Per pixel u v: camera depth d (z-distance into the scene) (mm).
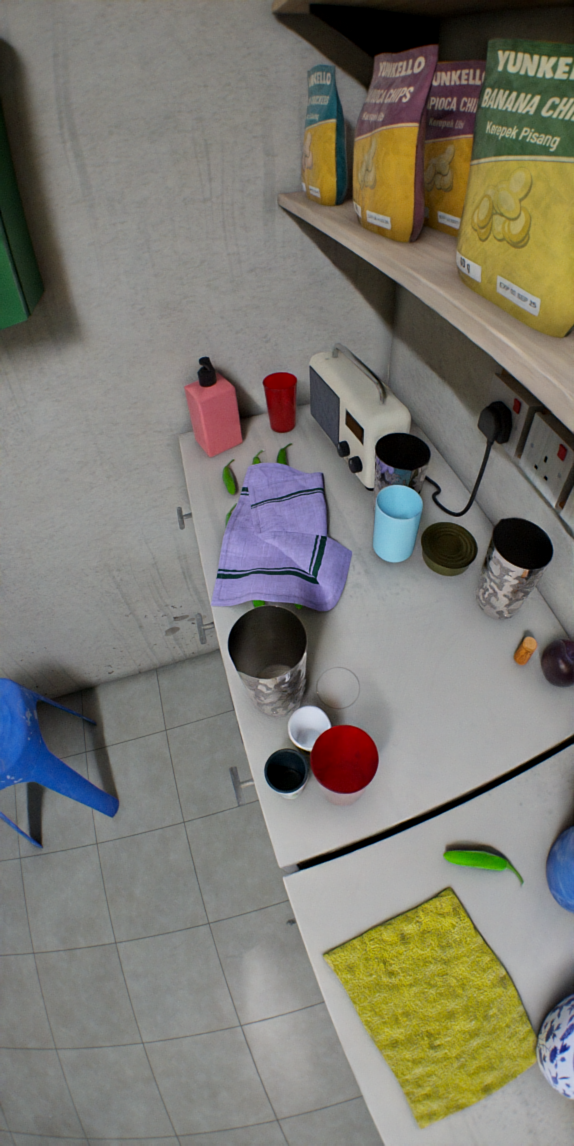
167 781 1313
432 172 426
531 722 569
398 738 561
